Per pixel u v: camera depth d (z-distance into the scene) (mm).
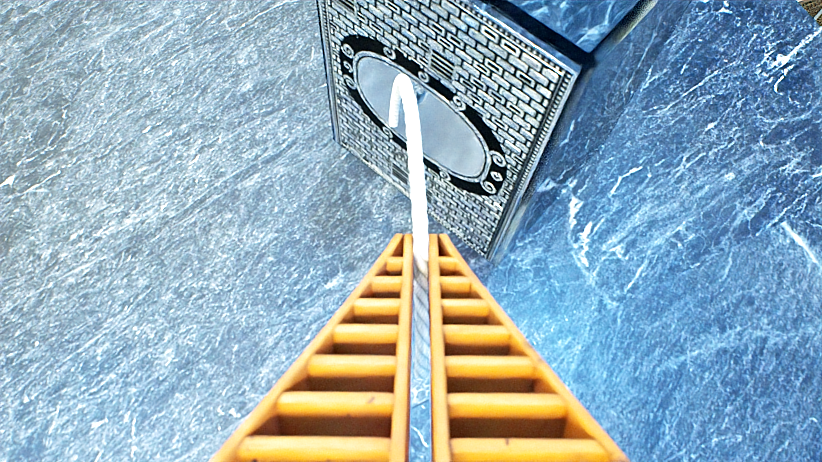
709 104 326
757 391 263
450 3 171
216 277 273
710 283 283
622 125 318
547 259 284
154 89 314
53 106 307
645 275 283
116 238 279
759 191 305
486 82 185
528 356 93
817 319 278
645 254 288
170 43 327
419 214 131
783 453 253
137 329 262
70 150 297
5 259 272
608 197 300
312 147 304
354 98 254
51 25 329
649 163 309
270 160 300
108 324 262
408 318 104
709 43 344
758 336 273
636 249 288
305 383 92
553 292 278
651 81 331
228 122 308
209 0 341
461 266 122
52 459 239
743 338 273
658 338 271
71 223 281
